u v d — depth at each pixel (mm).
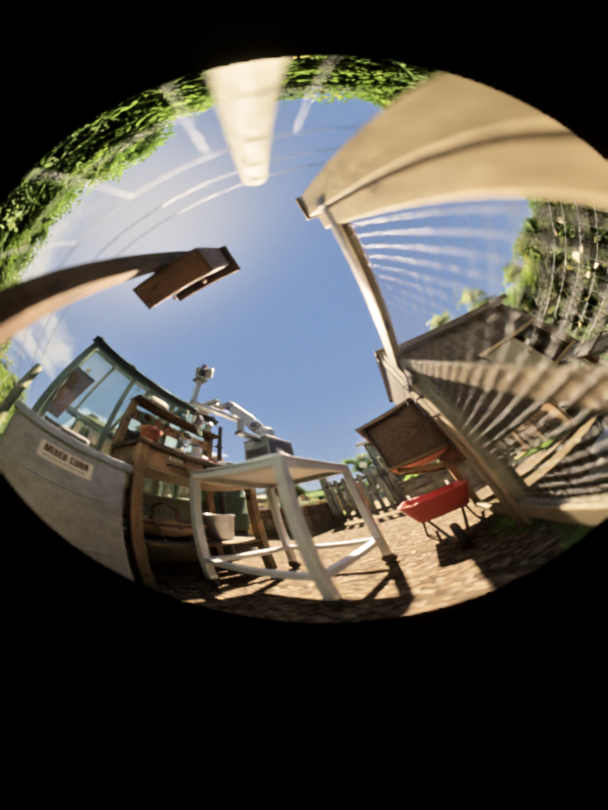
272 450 756
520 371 210
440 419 653
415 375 739
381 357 1094
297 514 327
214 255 694
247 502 718
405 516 1181
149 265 429
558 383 138
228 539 396
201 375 854
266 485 830
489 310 1189
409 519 982
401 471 662
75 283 168
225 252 856
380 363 1231
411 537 492
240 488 779
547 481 300
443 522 563
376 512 1673
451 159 86
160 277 554
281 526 568
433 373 560
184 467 603
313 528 1292
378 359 1138
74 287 166
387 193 216
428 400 689
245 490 802
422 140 81
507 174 58
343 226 466
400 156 127
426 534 434
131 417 770
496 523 233
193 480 532
